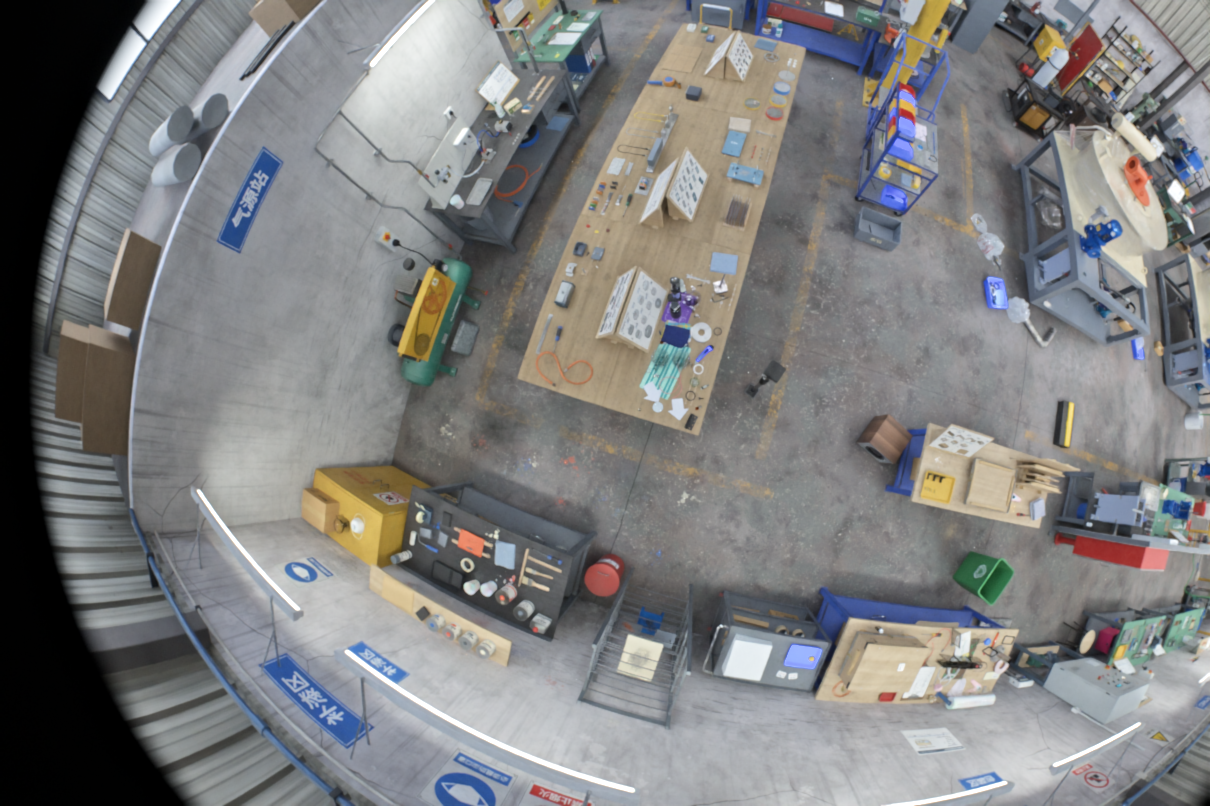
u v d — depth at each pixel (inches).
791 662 94.39
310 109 54.56
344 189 78.42
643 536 129.92
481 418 135.63
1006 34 177.01
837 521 130.31
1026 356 138.72
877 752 65.86
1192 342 112.22
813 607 125.74
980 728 71.18
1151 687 57.31
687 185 107.27
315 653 43.11
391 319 117.20
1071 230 111.57
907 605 120.14
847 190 148.72
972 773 50.83
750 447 134.23
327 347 90.24
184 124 22.60
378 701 42.82
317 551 75.39
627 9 168.63
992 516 108.35
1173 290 146.26
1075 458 131.83
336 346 94.02
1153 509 96.36
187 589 25.99
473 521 98.50
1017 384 136.97
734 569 128.17
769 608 121.11
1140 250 96.47
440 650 68.17
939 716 81.44
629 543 129.54
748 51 120.04
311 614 52.37
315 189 68.26
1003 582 108.60
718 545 129.45
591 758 53.26
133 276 21.92
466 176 113.06
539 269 143.72
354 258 91.98
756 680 93.89
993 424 134.68
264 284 61.46
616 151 116.42
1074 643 110.86
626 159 115.88
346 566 78.19
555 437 134.74
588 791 32.81
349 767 24.67
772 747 67.71
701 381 105.67
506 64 120.60
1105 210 95.78
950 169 151.79
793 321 140.47
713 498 131.80
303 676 35.49
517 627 92.64
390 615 70.41
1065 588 122.53
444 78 95.29
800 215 146.72
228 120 33.11
